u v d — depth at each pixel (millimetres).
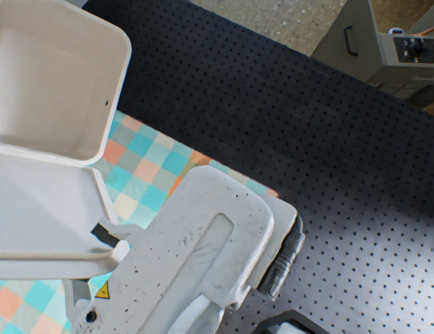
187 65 690
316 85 686
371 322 538
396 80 978
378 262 571
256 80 684
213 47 708
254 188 606
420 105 1212
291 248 154
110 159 614
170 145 628
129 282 157
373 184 618
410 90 1167
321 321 536
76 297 173
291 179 616
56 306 528
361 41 1014
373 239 584
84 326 150
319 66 702
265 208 160
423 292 556
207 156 624
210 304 139
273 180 614
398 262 572
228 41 715
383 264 570
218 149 630
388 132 656
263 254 158
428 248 582
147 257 163
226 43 713
